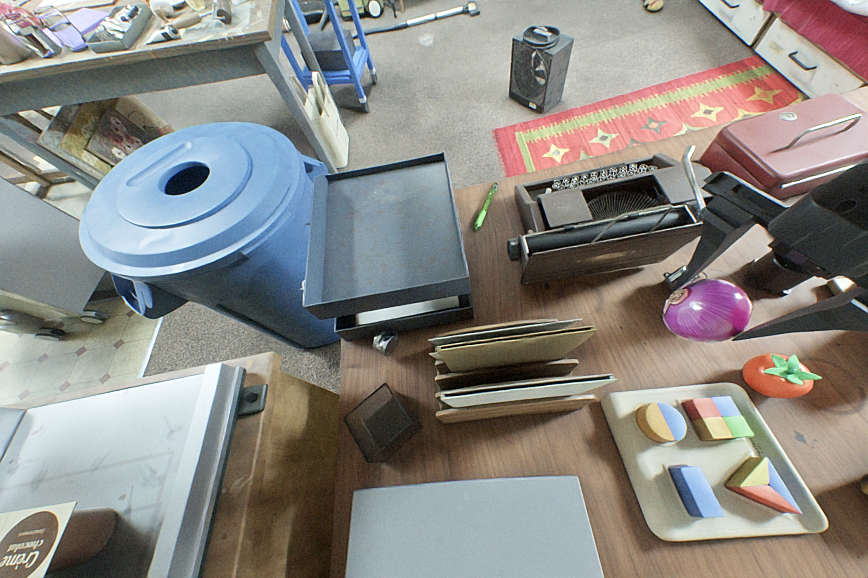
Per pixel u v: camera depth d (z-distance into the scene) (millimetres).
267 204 836
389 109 2215
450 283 468
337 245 586
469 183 1801
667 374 512
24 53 1281
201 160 914
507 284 623
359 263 560
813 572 402
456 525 437
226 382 449
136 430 444
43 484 429
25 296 1411
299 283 1036
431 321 582
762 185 594
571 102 1989
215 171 886
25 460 446
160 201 852
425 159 653
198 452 395
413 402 540
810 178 585
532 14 2489
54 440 453
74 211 2066
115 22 1281
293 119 2290
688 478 415
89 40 1246
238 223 803
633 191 623
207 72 1354
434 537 434
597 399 506
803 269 504
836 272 182
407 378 560
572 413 501
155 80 1363
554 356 427
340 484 499
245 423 461
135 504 402
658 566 416
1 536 351
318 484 596
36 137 1528
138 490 409
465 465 487
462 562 420
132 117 1885
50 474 433
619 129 1821
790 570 404
